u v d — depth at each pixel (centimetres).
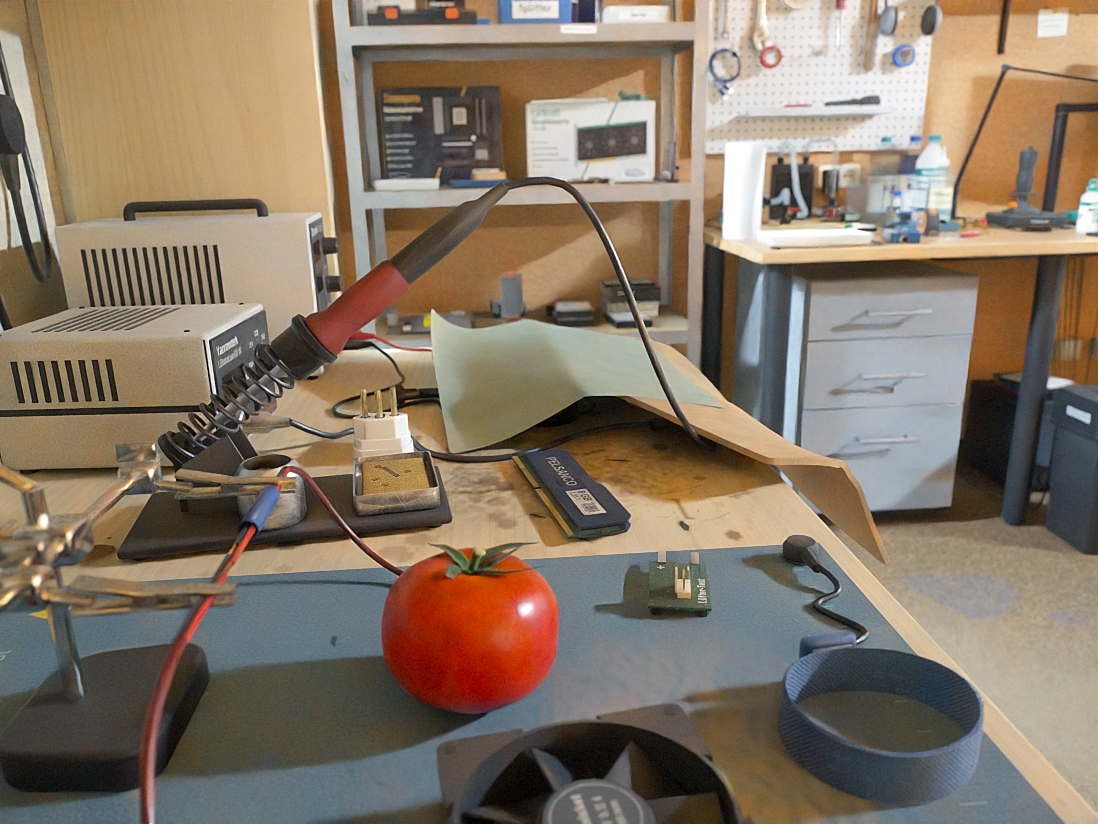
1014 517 221.7
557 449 57.9
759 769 28.4
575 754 27.4
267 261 76.7
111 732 28.6
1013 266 275.2
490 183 216.2
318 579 42.0
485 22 204.6
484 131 239.2
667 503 50.6
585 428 64.7
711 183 260.0
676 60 248.9
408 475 50.4
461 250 259.9
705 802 24.4
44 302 82.5
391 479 49.8
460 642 28.8
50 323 59.6
